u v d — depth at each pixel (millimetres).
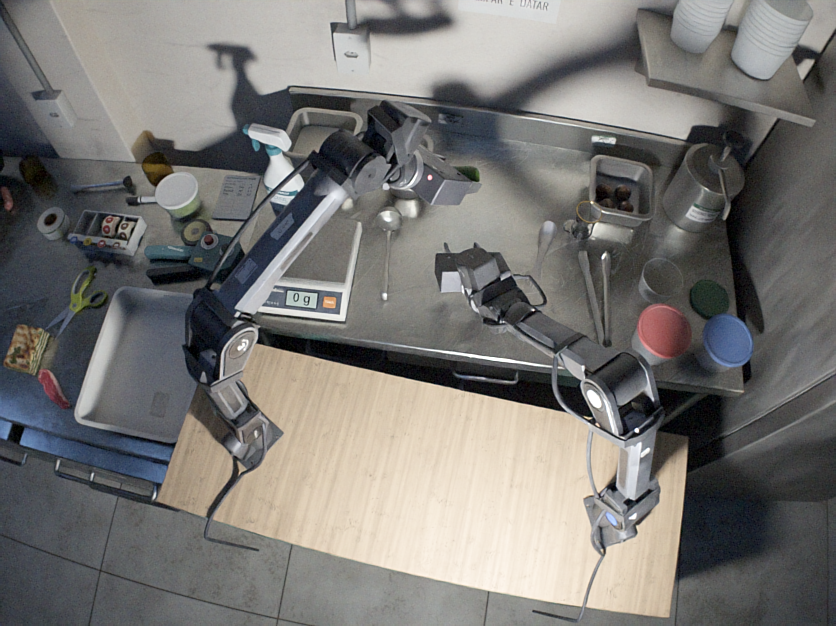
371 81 1365
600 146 1409
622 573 980
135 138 1587
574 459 1075
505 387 1833
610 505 886
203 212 1528
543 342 863
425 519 1023
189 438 1076
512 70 1271
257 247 717
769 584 1744
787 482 1468
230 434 1006
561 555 996
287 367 1145
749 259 1291
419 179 831
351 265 1228
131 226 1447
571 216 1348
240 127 1576
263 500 1030
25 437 1296
